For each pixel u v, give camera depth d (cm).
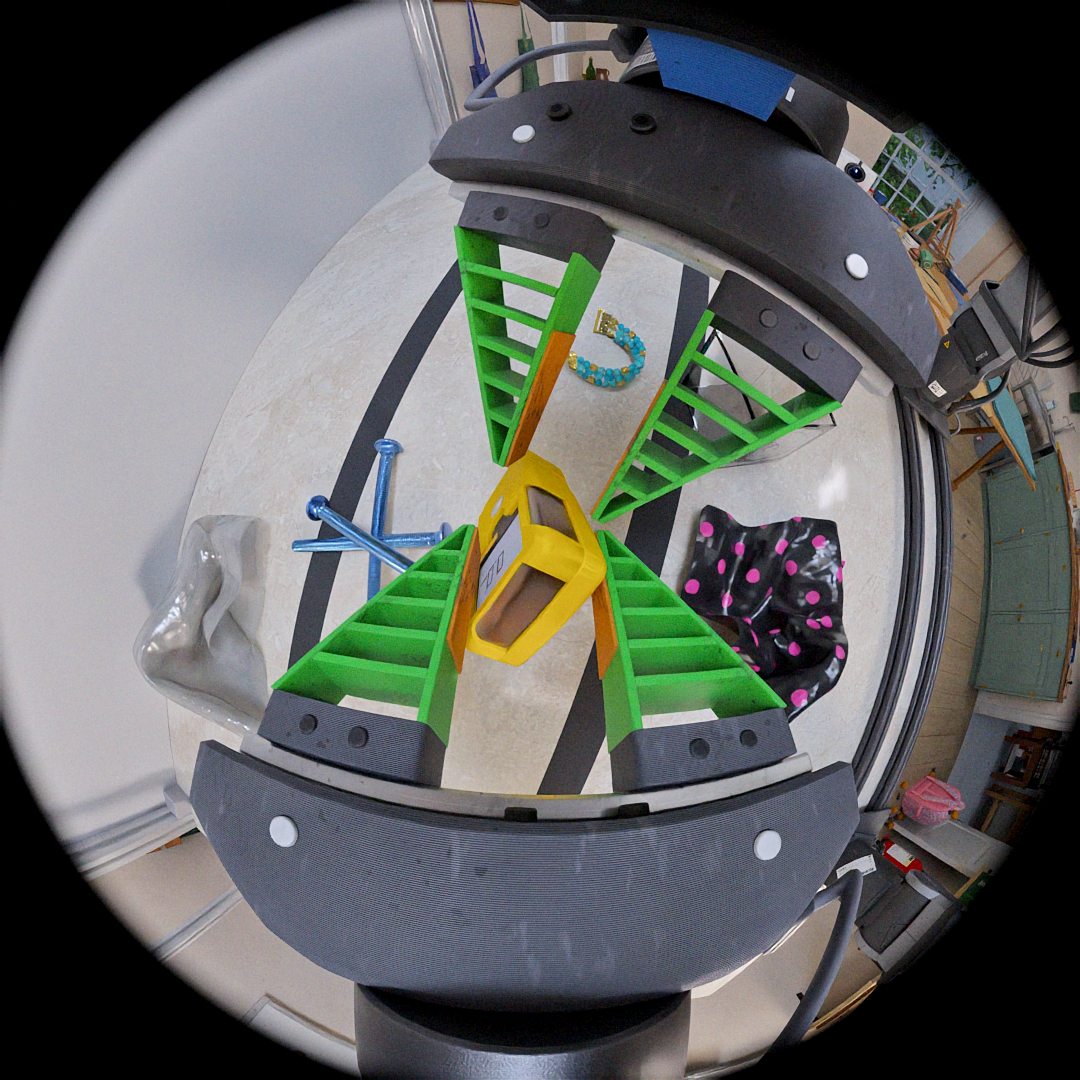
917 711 17.1
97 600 13.8
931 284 43.6
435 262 28.6
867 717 19.4
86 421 9.6
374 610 8.1
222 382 26.2
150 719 19.9
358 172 25.3
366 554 24.3
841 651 14.5
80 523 11.2
